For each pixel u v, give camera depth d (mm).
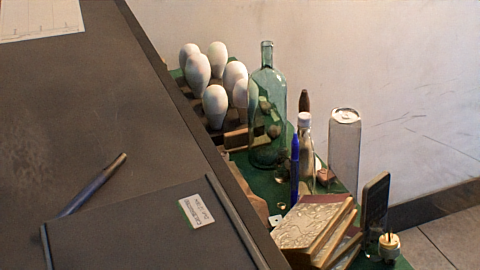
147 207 595
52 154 838
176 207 594
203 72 1586
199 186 619
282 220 1156
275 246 683
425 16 2175
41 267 667
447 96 2355
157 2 1781
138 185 778
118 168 800
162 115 913
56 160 827
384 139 2313
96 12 1235
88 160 825
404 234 2501
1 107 942
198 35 1868
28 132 884
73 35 1148
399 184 2430
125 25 1180
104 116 914
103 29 1167
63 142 861
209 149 838
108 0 1285
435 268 2348
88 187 755
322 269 1058
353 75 2148
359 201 2381
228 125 1519
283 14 1954
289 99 2082
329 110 2164
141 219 581
